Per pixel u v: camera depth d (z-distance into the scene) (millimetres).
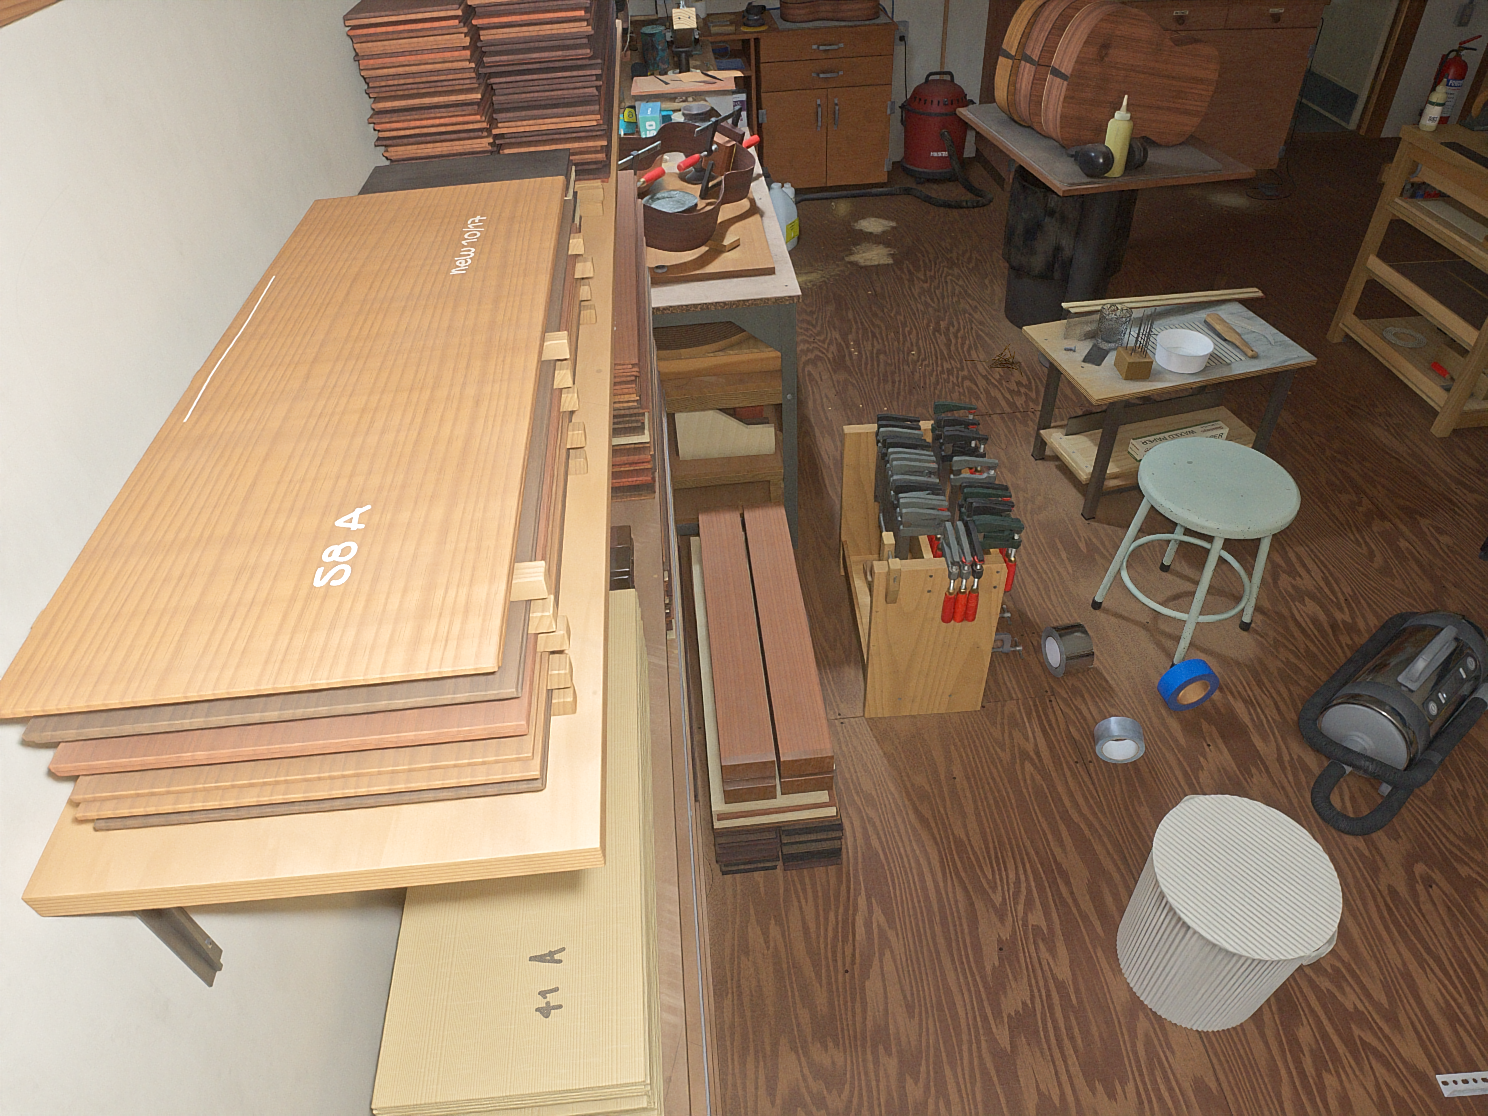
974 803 2038
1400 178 3028
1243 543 2631
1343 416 3086
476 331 581
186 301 625
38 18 482
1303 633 2365
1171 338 2539
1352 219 4311
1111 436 2535
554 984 768
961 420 2160
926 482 2039
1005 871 1913
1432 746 1886
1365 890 1834
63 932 446
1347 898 1824
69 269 500
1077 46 2507
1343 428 3034
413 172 888
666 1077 831
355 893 816
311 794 411
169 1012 524
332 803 428
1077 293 3192
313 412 519
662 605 1288
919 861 1939
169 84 619
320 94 907
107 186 541
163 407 587
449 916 816
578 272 780
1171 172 2596
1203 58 2600
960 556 1903
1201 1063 1610
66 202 501
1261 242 4136
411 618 392
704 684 1983
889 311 3746
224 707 387
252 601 404
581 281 799
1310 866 1530
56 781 454
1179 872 1538
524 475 474
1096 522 2725
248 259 725
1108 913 1832
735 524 2212
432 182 863
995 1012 1700
